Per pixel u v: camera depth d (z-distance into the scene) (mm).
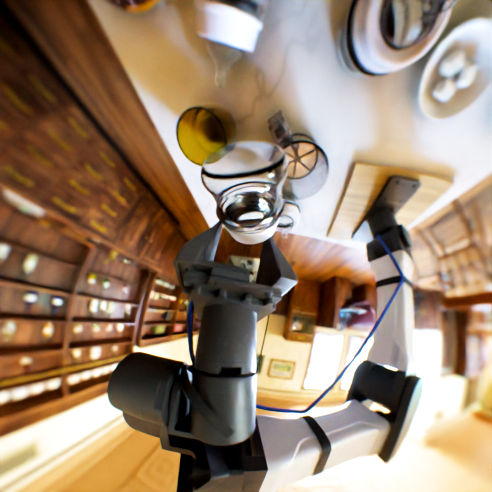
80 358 557
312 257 1807
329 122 62
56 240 328
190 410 57
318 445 55
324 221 253
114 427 692
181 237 1721
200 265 76
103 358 809
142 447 706
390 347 93
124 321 1080
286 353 3003
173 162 610
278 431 74
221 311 88
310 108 54
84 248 570
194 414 52
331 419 81
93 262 685
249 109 68
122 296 1091
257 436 73
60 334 410
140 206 806
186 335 2418
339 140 79
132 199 691
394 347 88
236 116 79
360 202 155
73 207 291
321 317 2560
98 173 336
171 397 57
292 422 86
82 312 621
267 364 2995
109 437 558
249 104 62
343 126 60
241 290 82
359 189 132
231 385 62
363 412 79
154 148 460
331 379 2686
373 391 89
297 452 51
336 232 264
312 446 55
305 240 1449
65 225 297
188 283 76
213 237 95
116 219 624
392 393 66
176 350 2425
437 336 899
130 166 532
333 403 2306
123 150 395
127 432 781
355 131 58
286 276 96
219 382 61
